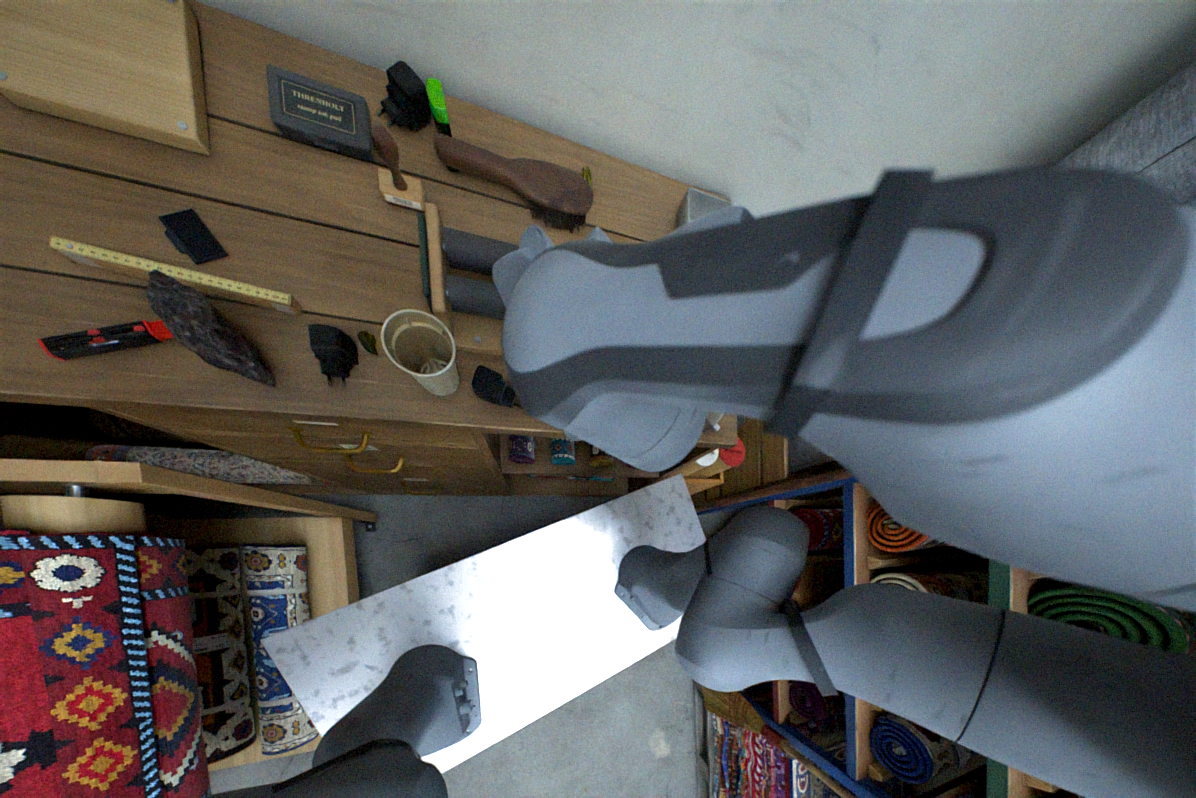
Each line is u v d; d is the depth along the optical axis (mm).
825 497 1462
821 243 85
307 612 886
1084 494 80
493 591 583
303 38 414
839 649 233
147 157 367
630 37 426
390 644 533
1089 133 553
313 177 416
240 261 396
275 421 462
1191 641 383
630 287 120
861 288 77
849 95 492
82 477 437
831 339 81
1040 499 86
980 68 469
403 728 348
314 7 391
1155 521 77
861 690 230
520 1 394
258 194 399
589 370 137
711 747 1456
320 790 236
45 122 342
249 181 396
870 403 84
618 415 181
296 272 414
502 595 588
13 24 321
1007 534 100
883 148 561
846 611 236
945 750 664
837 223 83
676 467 870
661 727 1525
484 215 483
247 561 791
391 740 306
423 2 391
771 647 270
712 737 1456
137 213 366
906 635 206
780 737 925
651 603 579
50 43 329
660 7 403
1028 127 541
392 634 533
